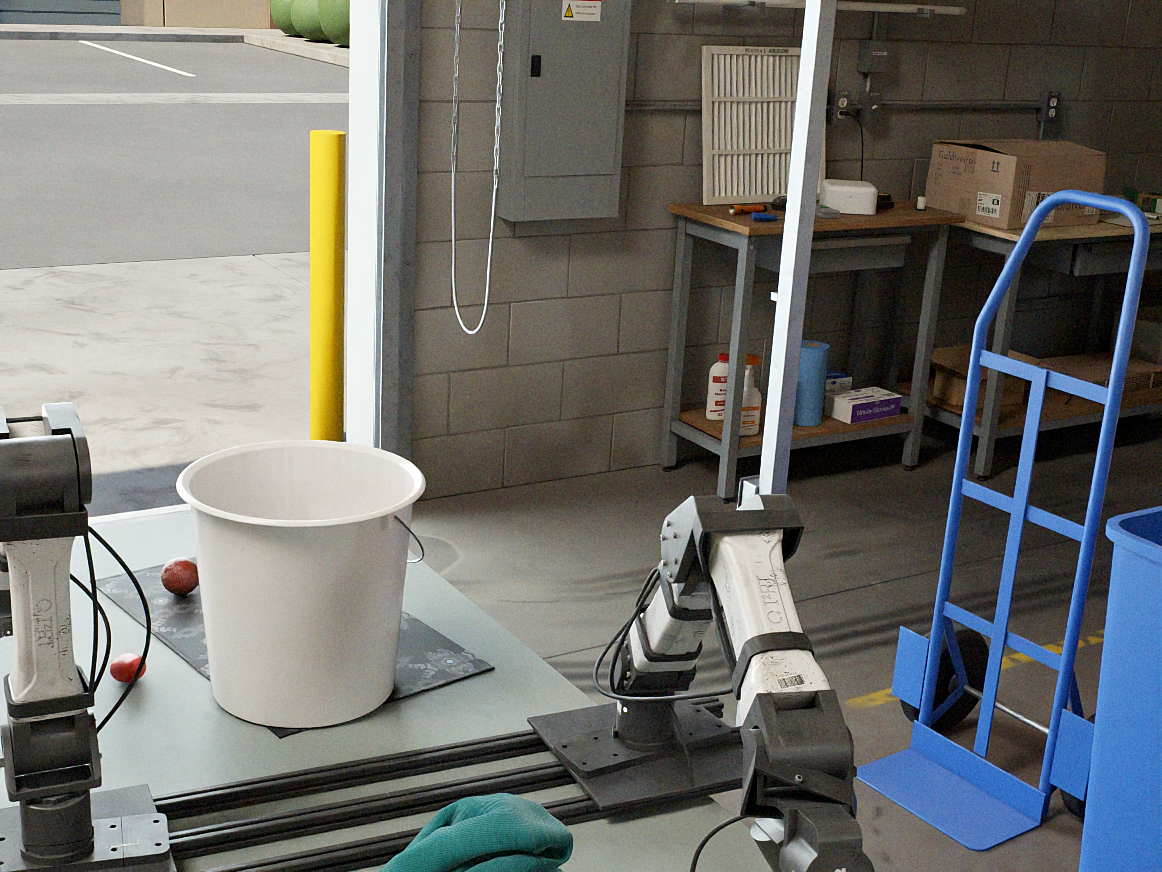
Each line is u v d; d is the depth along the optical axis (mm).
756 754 1148
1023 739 3418
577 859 1487
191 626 1925
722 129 4772
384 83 4141
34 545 1281
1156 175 6045
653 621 1515
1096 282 5958
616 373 4905
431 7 4185
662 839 1529
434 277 4442
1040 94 5546
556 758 1670
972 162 5002
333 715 1699
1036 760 3330
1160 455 5534
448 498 4683
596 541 4414
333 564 1623
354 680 1698
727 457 4720
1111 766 2687
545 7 4257
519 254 4574
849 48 5014
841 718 1172
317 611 1639
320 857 1429
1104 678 2672
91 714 1389
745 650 1214
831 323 5342
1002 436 5120
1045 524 2969
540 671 1868
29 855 1364
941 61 5249
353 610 1660
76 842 1373
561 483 4873
